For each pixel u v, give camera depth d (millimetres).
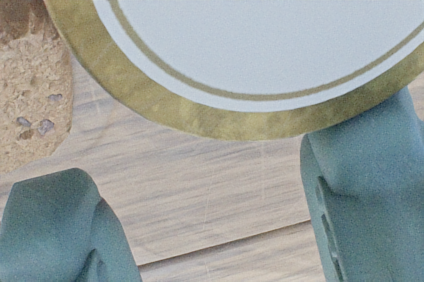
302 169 125
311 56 105
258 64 104
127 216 281
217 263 309
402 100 117
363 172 116
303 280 329
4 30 210
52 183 128
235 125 110
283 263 318
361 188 116
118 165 266
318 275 329
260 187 288
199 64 102
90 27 95
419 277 104
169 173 273
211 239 299
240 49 102
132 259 136
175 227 290
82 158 260
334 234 113
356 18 103
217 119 109
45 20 214
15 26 212
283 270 321
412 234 109
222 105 107
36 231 124
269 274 321
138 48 98
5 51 211
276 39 102
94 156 261
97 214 130
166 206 283
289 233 310
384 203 113
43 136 232
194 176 277
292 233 310
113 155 262
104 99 247
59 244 123
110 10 94
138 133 259
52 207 125
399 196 115
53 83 222
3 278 126
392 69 111
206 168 276
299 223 311
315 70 107
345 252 110
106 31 96
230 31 100
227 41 100
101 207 131
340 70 108
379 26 105
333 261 120
